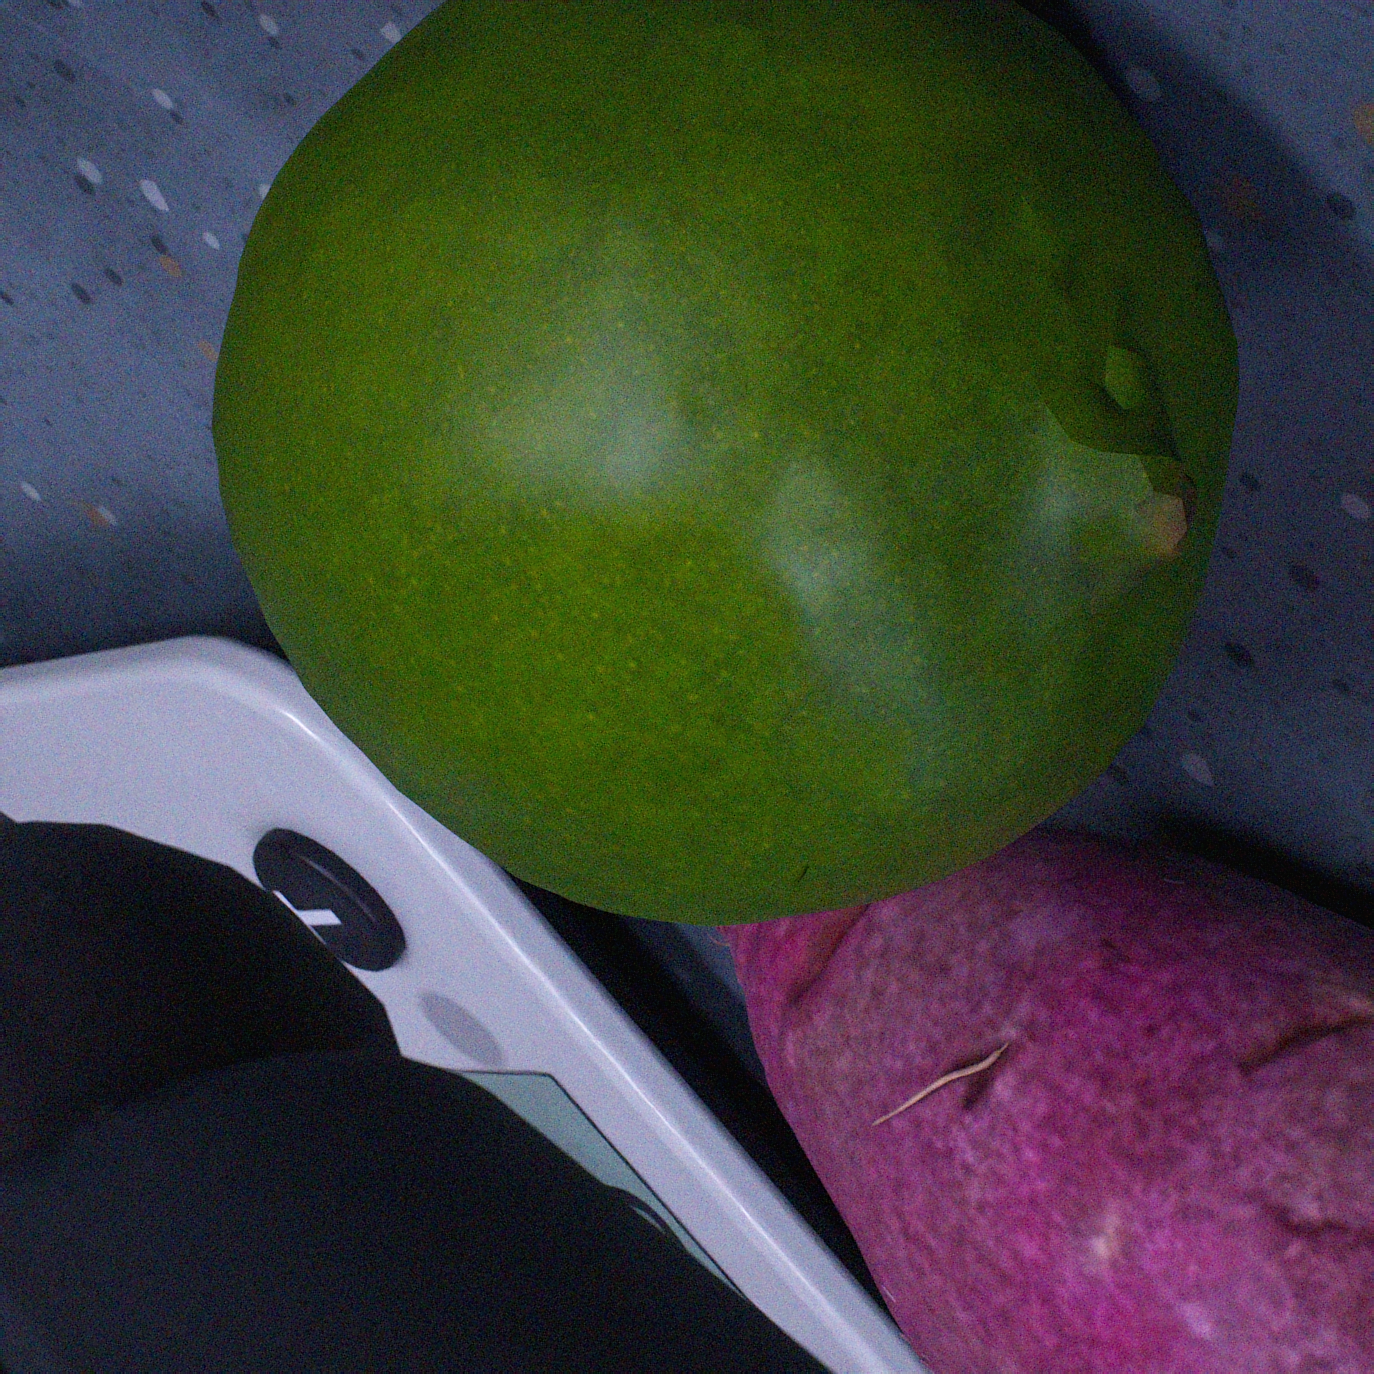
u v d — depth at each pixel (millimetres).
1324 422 275
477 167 237
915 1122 302
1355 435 274
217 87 339
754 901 250
